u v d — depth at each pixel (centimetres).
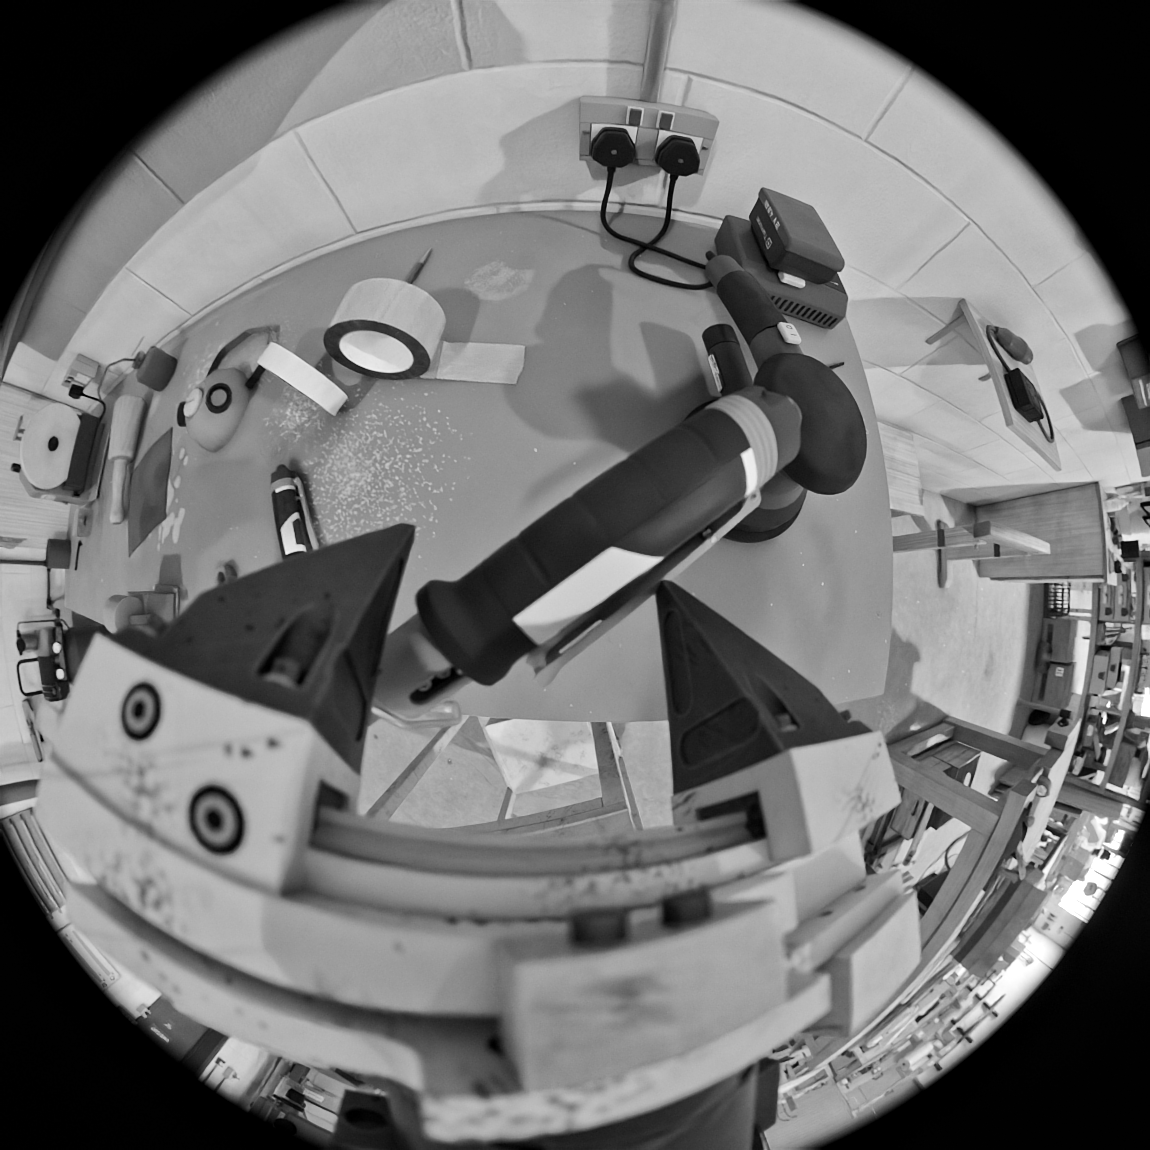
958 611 118.4
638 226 32.5
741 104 11.1
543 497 32.1
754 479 9.1
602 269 32.4
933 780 75.8
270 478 32.4
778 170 19.2
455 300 32.5
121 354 26.4
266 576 5.1
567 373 32.3
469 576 8.8
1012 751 64.2
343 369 32.5
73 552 33.0
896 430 73.9
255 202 17.0
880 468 31.9
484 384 32.3
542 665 12.0
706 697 7.7
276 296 32.9
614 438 32.1
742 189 24.3
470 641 8.1
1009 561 94.6
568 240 32.5
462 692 32.0
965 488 101.4
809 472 18.7
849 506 31.9
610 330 32.3
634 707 31.8
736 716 6.8
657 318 32.3
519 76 10.6
